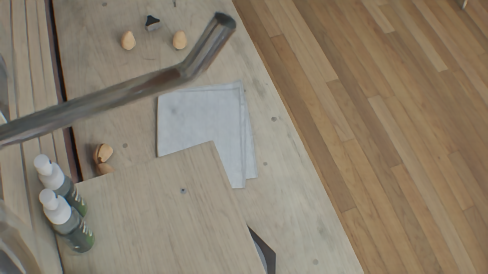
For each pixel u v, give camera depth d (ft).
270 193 2.863
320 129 6.103
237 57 3.389
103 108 0.328
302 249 2.681
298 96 6.365
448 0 7.273
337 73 6.543
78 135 3.101
